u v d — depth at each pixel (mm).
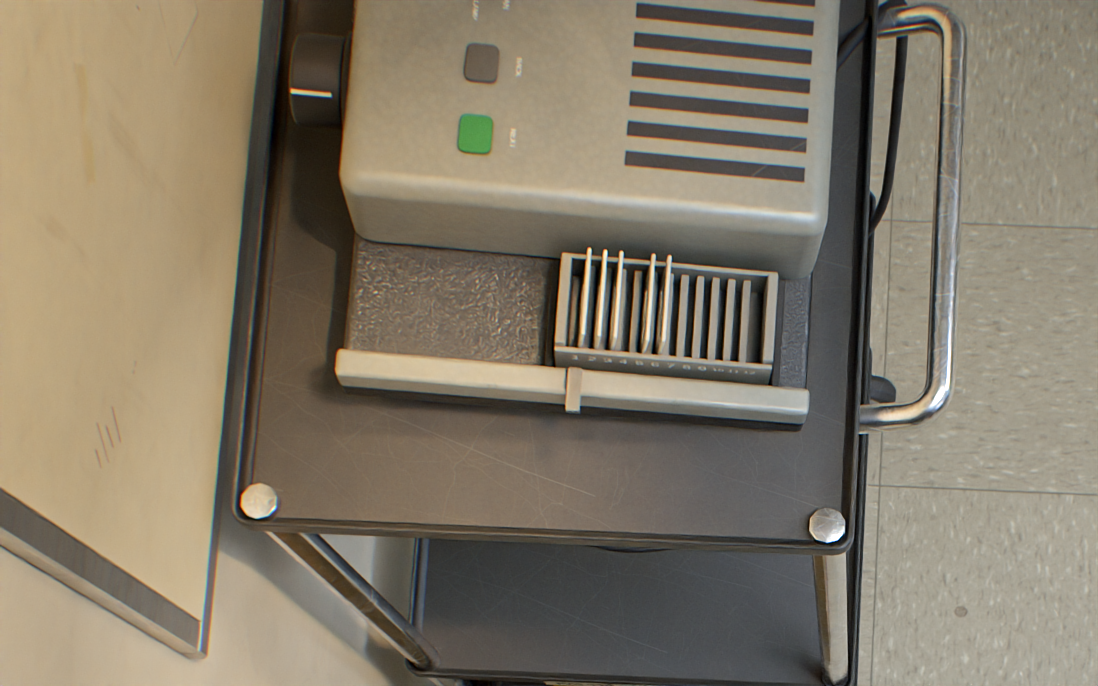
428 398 1251
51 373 1057
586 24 1198
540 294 1261
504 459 1288
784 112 1202
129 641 1225
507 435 1291
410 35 1185
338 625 1701
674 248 1230
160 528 1228
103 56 1108
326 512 1283
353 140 1173
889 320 2358
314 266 1309
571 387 1221
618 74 1195
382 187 1173
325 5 1339
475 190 1176
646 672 1777
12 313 1007
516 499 1284
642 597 1788
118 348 1148
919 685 2287
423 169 1173
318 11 1338
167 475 1236
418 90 1180
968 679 2288
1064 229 2375
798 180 1196
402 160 1173
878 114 2399
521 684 2182
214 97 1291
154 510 1216
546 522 1281
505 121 1183
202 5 1261
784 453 1288
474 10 1192
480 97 1184
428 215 1200
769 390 1242
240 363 1412
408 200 1181
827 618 1490
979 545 2313
